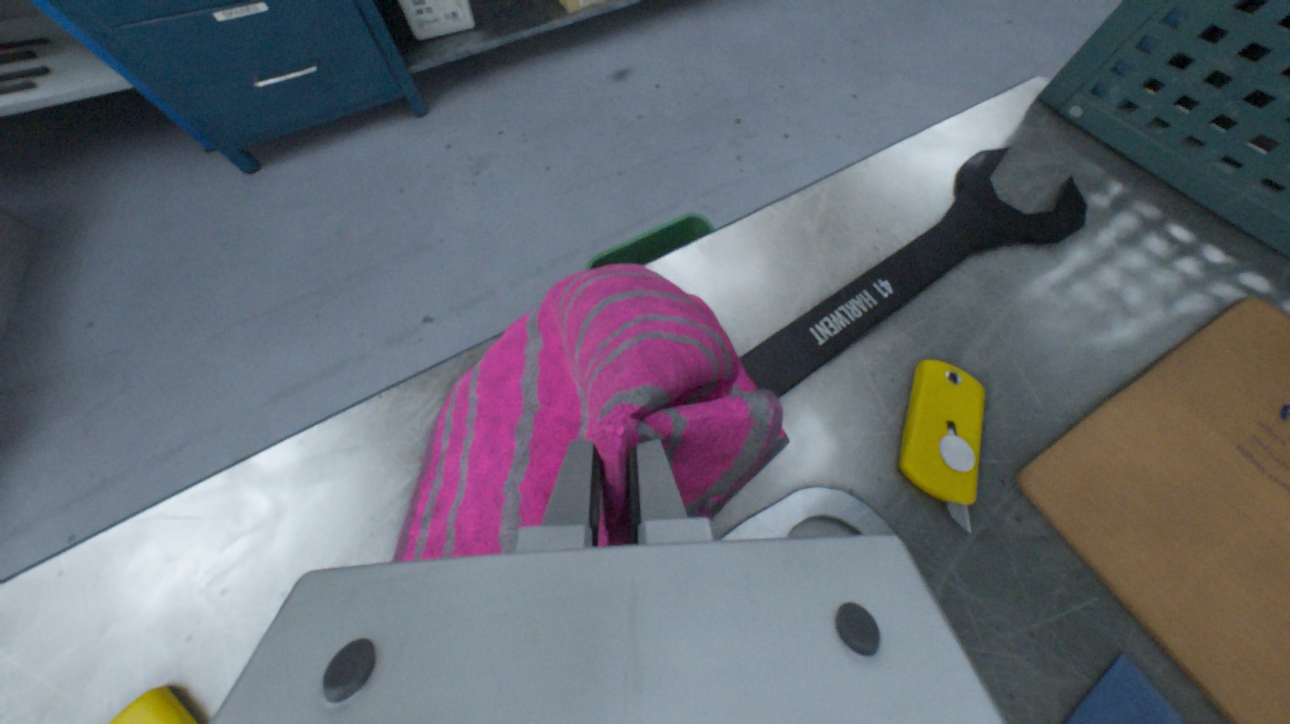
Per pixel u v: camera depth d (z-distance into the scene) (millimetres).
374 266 1332
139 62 1189
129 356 1200
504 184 1492
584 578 86
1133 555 245
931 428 269
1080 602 238
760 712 71
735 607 82
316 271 1324
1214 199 358
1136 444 271
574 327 234
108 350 1209
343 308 1264
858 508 250
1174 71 349
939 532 250
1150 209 363
